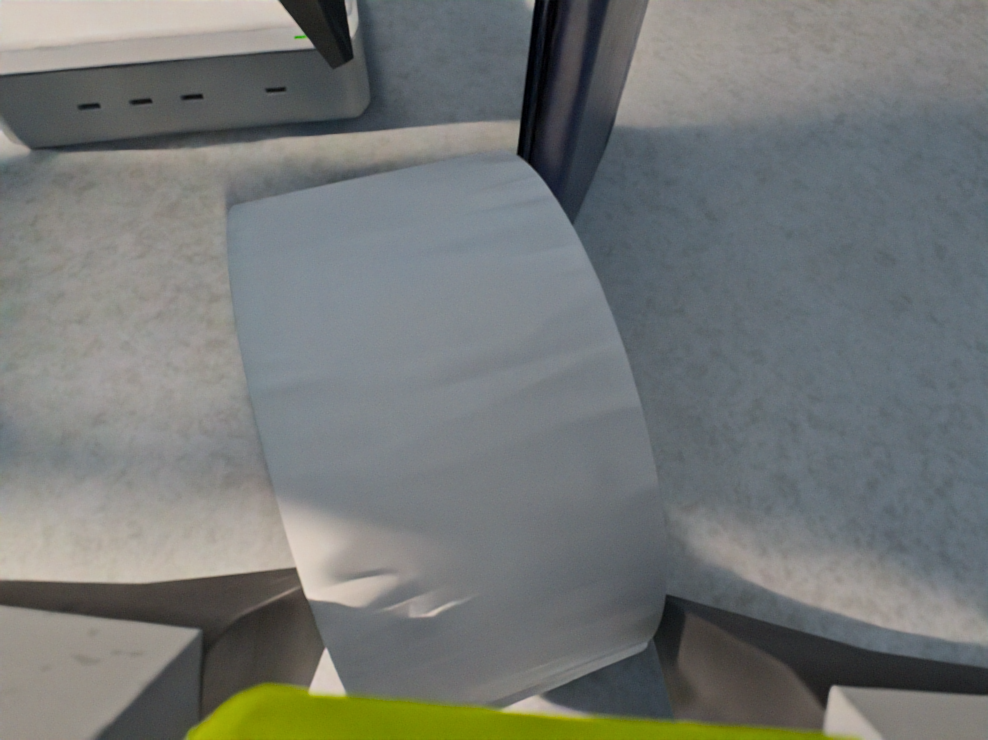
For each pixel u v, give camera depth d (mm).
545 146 151
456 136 244
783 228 236
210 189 225
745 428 200
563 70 131
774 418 203
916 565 185
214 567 172
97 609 62
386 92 251
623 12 144
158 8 207
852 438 202
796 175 248
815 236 236
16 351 194
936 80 280
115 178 224
